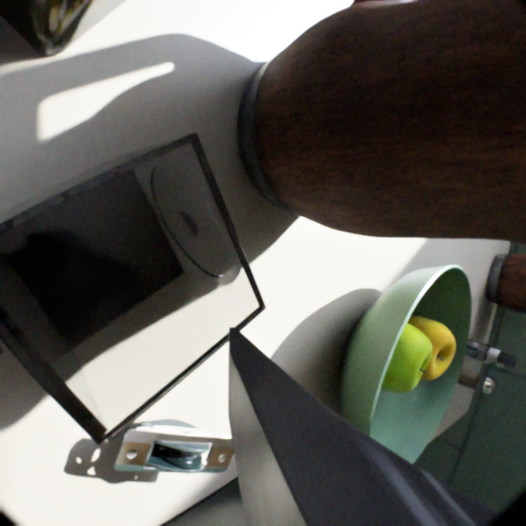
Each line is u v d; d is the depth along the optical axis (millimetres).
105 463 178
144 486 197
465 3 99
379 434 345
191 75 176
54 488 159
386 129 119
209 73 183
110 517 183
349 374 263
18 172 132
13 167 131
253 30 197
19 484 146
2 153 127
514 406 718
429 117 107
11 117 127
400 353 275
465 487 757
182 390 205
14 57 122
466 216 122
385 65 116
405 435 353
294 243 250
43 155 138
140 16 153
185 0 166
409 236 158
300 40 151
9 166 130
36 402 150
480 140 99
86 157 150
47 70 132
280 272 246
